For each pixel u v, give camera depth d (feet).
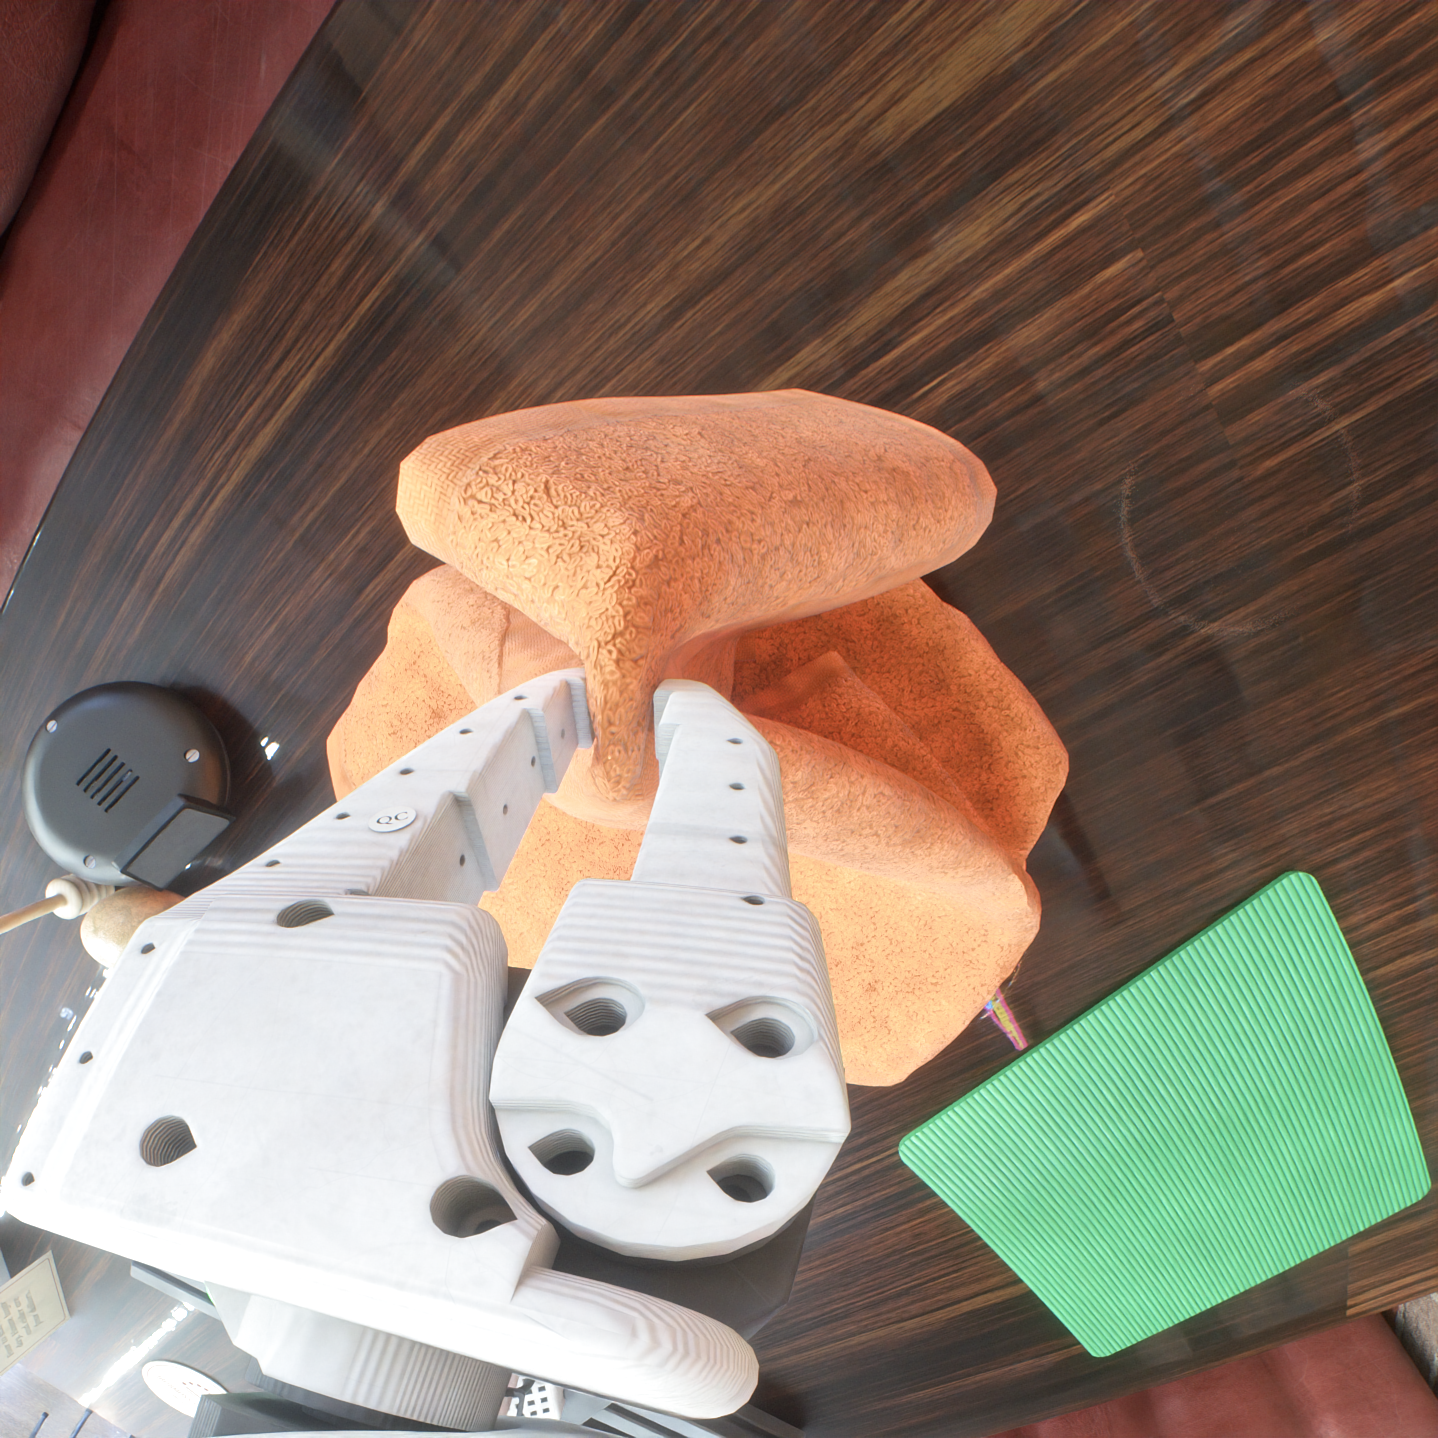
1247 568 0.368
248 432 0.420
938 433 0.240
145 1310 1.721
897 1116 0.966
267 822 0.782
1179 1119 0.837
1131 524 0.375
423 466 0.169
